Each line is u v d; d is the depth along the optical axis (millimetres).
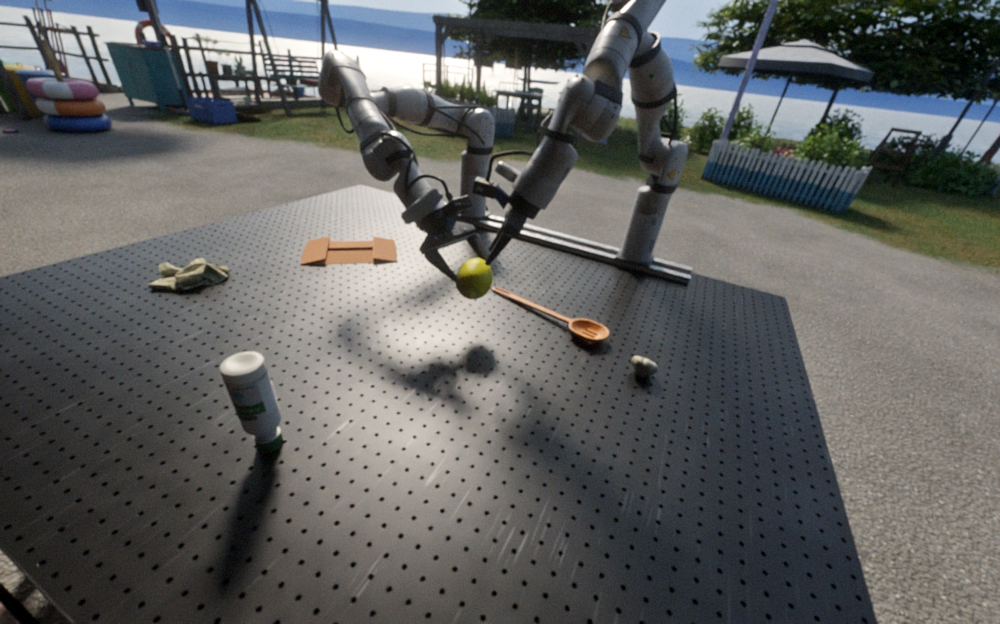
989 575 1218
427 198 733
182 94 6222
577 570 448
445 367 720
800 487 574
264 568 419
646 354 816
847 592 457
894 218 5122
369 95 886
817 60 6483
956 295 3112
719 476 577
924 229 4790
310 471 519
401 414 616
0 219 2587
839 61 6791
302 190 3703
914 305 2871
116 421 554
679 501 536
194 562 417
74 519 441
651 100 872
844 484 1456
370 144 831
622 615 415
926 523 1351
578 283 1061
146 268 907
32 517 439
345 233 1190
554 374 734
